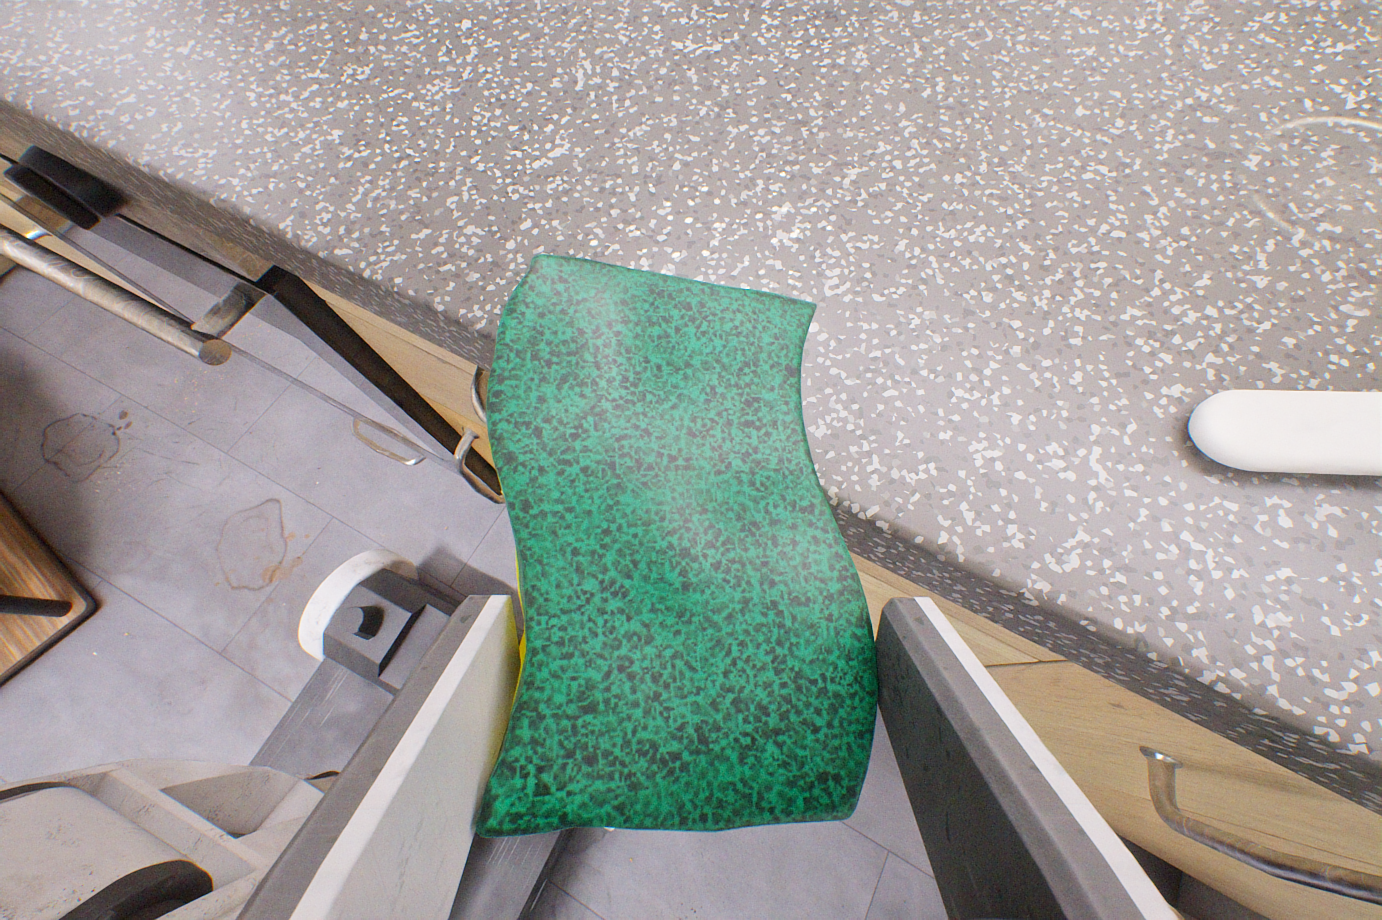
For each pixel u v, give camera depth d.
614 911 0.880
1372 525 0.163
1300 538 0.162
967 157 0.220
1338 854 0.360
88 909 0.344
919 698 0.087
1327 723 0.145
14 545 1.100
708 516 0.108
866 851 0.901
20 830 0.366
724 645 0.100
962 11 0.252
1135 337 0.188
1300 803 0.311
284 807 0.618
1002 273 0.199
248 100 0.241
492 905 0.746
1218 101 0.227
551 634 0.094
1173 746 0.335
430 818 0.071
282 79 0.245
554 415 0.106
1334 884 0.248
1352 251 0.198
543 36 0.253
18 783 0.418
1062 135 0.223
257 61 0.250
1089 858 0.057
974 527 0.166
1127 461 0.172
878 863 0.895
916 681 0.088
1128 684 0.177
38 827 0.372
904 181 0.216
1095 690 0.318
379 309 0.233
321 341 0.456
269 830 0.482
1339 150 0.215
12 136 0.365
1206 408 0.169
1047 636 0.176
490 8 0.261
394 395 0.544
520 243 0.209
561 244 0.209
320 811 0.060
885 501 0.169
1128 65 0.236
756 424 0.116
